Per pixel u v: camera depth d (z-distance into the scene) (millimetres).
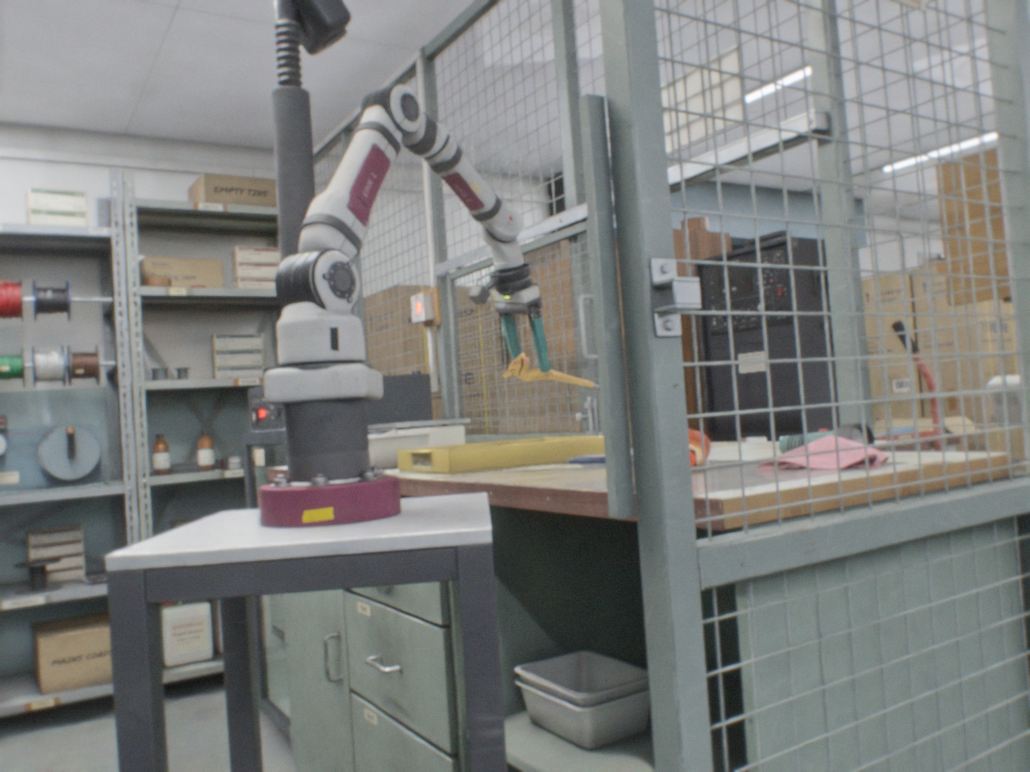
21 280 3054
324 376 989
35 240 3179
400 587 1631
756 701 894
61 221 3150
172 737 2812
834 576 973
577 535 1634
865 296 5238
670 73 3361
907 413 5024
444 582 1491
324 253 1022
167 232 3659
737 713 1456
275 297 3650
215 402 3741
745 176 5011
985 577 1136
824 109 1434
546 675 1520
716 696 1548
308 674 2148
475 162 4372
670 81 1786
